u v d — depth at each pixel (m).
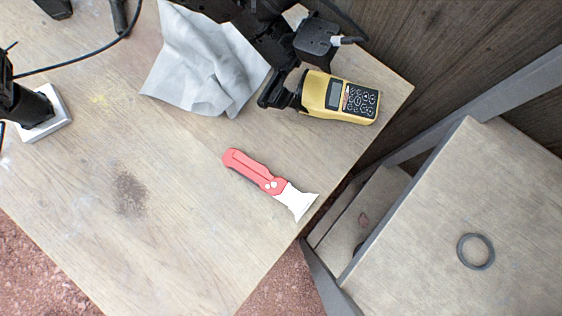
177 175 0.481
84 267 0.451
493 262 0.389
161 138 0.494
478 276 0.386
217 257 0.454
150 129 0.497
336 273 0.781
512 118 0.457
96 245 0.458
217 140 0.493
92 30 0.537
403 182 0.831
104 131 0.497
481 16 0.367
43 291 1.271
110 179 0.480
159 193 0.475
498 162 0.417
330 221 1.218
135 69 0.521
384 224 0.405
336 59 0.523
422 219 0.401
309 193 0.461
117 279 0.448
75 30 0.537
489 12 0.356
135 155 0.488
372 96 0.475
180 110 0.504
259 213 0.468
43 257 1.300
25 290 1.273
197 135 0.495
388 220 0.403
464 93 0.485
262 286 1.271
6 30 0.538
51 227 0.464
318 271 0.528
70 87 0.514
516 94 0.349
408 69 0.533
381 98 0.507
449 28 0.409
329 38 0.316
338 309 0.311
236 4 0.288
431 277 0.385
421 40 0.458
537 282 0.384
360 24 0.523
